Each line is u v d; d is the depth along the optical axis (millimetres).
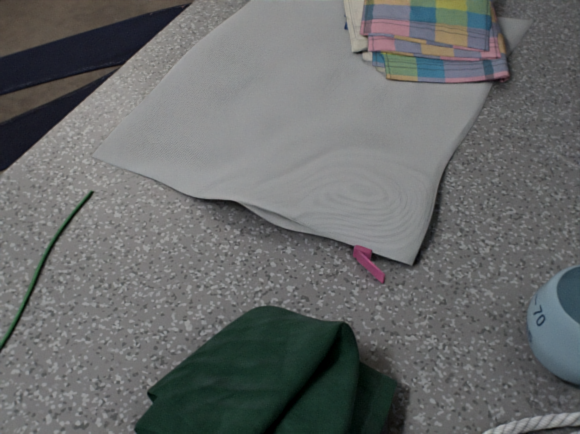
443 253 457
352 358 362
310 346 359
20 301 426
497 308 426
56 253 453
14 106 2031
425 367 396
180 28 651
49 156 521
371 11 629
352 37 628
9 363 395
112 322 415
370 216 477
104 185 499
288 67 606
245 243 461
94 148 528
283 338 372
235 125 547
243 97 573
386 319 419
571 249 460
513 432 362
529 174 512
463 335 411
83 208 483
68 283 436
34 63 2178
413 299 430
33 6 2437
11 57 2200
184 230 469
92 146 529
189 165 513
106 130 543
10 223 472
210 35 642
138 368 393
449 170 514
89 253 454
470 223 476
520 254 457
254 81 590
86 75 2145
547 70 608
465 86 590
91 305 424
